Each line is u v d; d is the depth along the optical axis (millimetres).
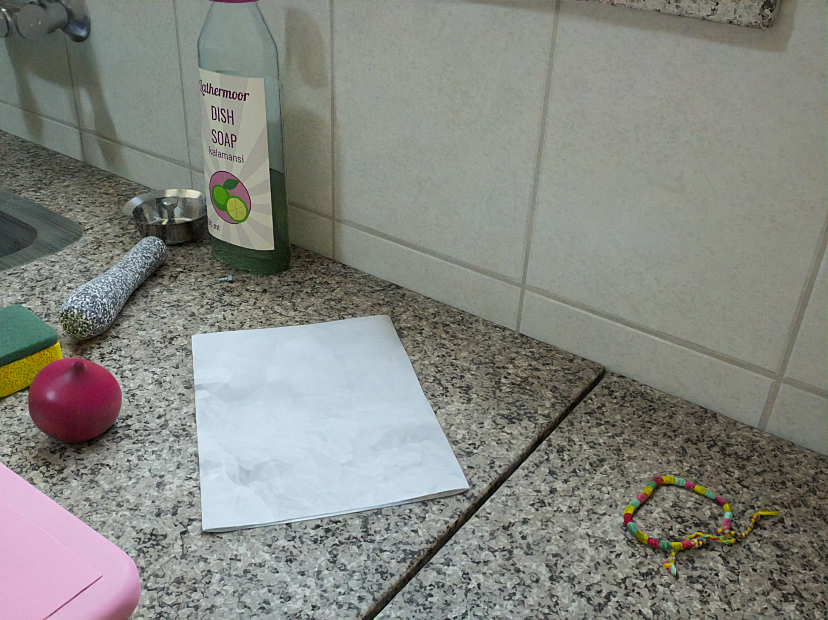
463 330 642
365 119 656
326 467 488
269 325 635
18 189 858
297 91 690
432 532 449
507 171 593
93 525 441
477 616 400
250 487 468
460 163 616
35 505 317
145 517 448
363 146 669
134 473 479
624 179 540
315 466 488
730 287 524
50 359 554
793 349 514
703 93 486
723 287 527
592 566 432
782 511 475
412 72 610
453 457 499
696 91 488
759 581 426
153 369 575
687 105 495
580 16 513
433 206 649
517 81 559
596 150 544
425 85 607
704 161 502
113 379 506
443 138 617
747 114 475
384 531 448
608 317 590
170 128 818
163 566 418
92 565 292
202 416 526
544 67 543
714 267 525
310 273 716
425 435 512
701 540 446
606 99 525
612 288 579
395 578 419
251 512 453
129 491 466
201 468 481
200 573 416
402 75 617
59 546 298
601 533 454
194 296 671
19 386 542
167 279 695
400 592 412
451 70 588
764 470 507
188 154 817
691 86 488
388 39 611
